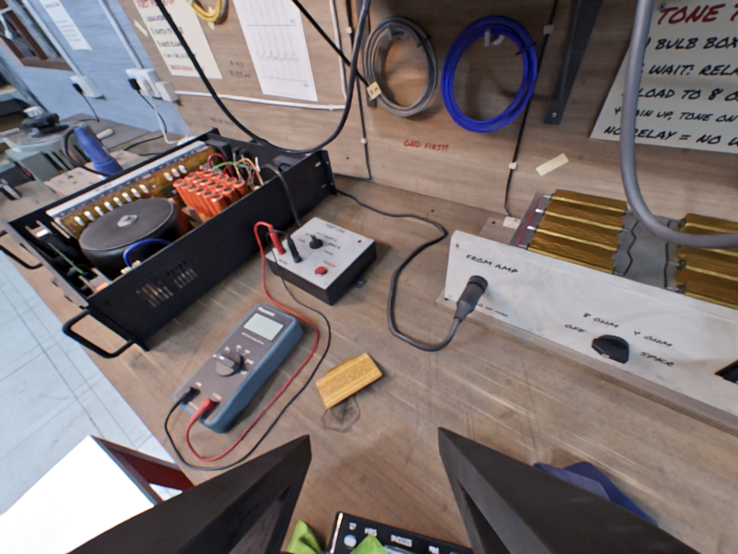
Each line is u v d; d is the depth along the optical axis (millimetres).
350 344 505
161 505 63
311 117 838
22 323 1834
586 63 452
